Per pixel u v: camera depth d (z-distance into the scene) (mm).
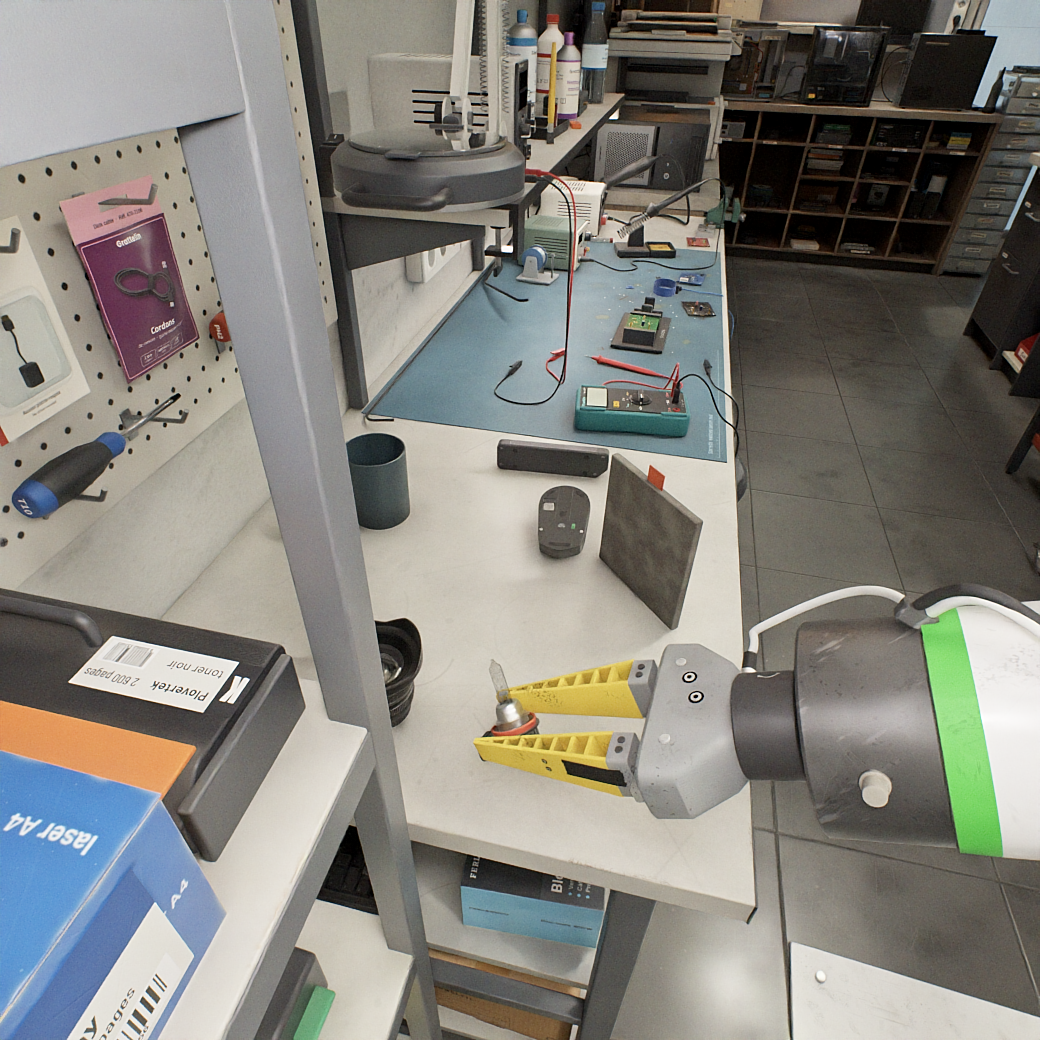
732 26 4352
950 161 4474
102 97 139
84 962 206
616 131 2112
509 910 803
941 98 4050
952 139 4206
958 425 2927
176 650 333
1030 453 2753
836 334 3715
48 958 192
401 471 810
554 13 2101
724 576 788
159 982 245
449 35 1275
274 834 314
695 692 347
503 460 946
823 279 4462
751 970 1256
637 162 1926
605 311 1450
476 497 903
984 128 4115
